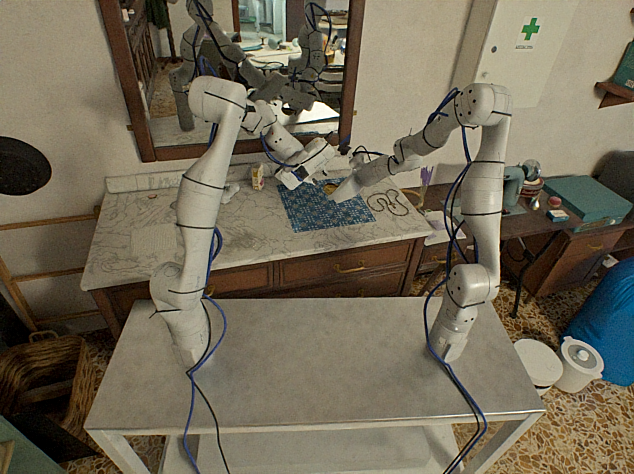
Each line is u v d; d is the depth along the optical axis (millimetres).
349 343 1074
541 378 1699
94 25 1119
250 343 1055
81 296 1761
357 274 1449
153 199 1435
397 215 1441
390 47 1432
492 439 1136
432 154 1832
